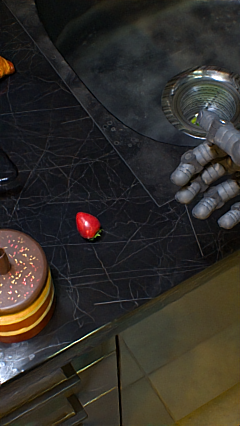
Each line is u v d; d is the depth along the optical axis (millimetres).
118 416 1159
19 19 921
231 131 560
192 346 1079
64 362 729
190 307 933
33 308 664
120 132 832
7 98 858
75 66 1128
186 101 1153
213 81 1141
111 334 741
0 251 650
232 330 1134
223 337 1137
